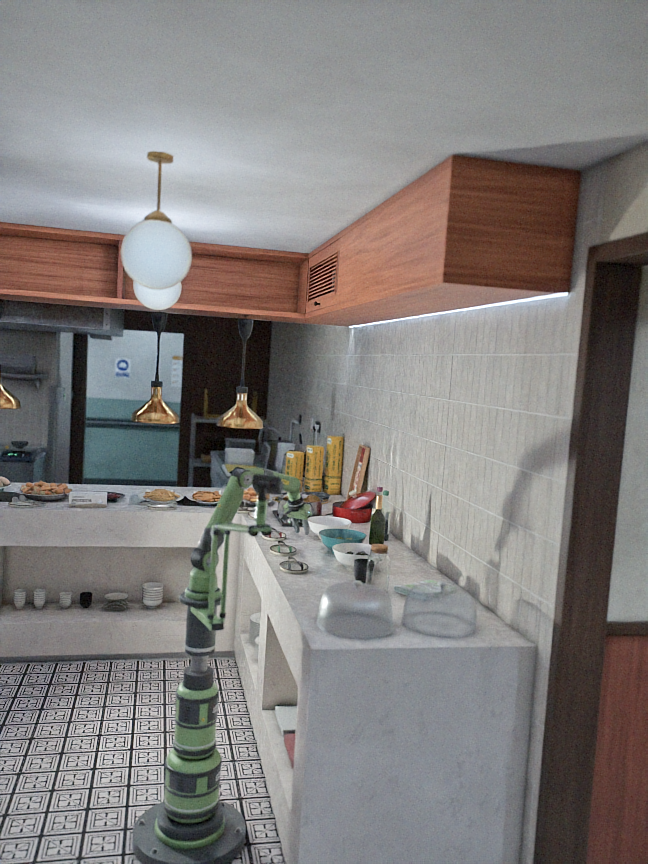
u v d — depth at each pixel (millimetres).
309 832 2564
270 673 3504
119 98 2118
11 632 4423
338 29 1597
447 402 3596
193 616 2811
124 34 1697
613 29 1527
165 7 1553
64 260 4748
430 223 2602
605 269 2418
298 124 2234
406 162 2561
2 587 4703
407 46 1657
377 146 2400
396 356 4401
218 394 9348
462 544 3352
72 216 4028
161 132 2407
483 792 2688
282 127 2272
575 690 2549
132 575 4893
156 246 2586
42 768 3371
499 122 2108
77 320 5462
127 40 1727
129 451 10509
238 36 1664
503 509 2977
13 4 1594
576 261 2535
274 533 4126
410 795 2629
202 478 9411
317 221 3698
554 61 1691
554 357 2645
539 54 1659
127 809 3106
